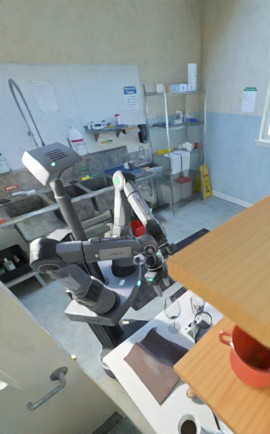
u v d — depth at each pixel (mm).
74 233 945
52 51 2053
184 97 3320
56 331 2085
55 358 775
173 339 1029
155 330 1032
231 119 3348
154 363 913
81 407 1056
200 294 201
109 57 2396
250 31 2628
